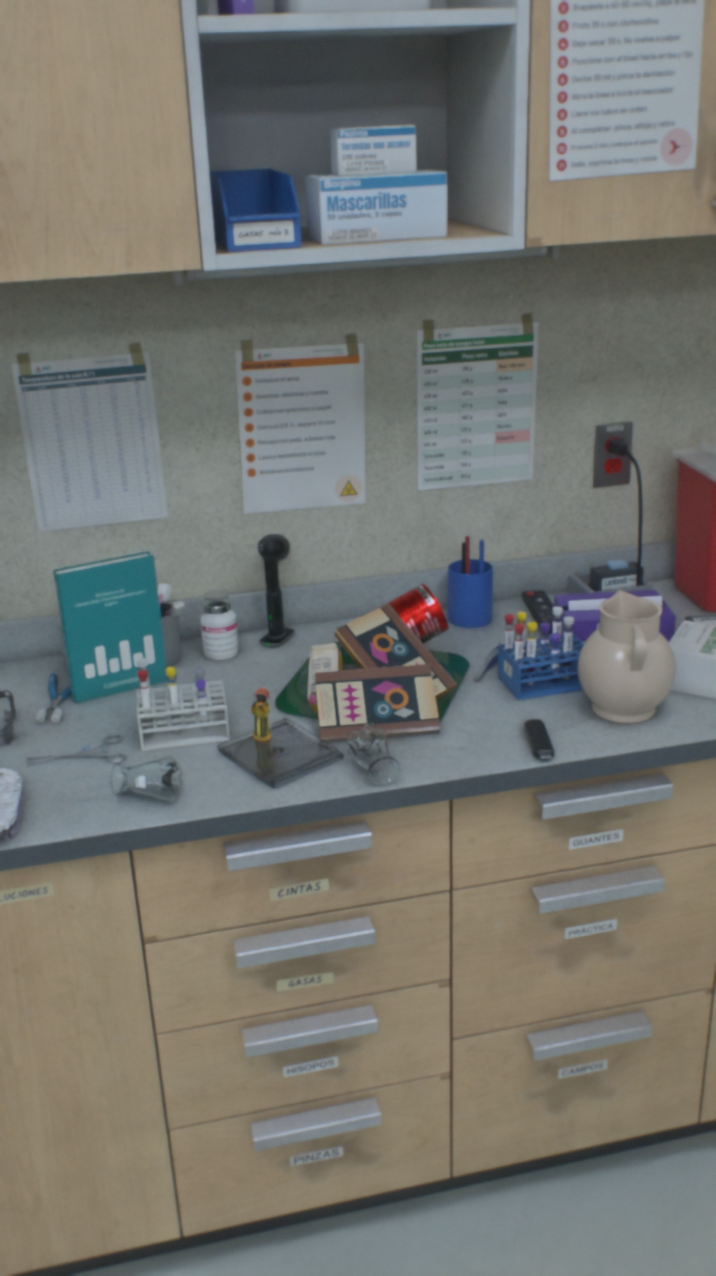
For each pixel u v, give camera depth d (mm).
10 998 1654
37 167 1484
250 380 1971
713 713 1790
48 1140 1768
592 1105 2001
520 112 1590
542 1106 1975
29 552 2004
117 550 2037
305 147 1834
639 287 2061
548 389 2098
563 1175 2124
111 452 1966
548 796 1708
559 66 1575
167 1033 1741
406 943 1773
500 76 1624
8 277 1527
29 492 1964
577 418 2132
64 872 1594
